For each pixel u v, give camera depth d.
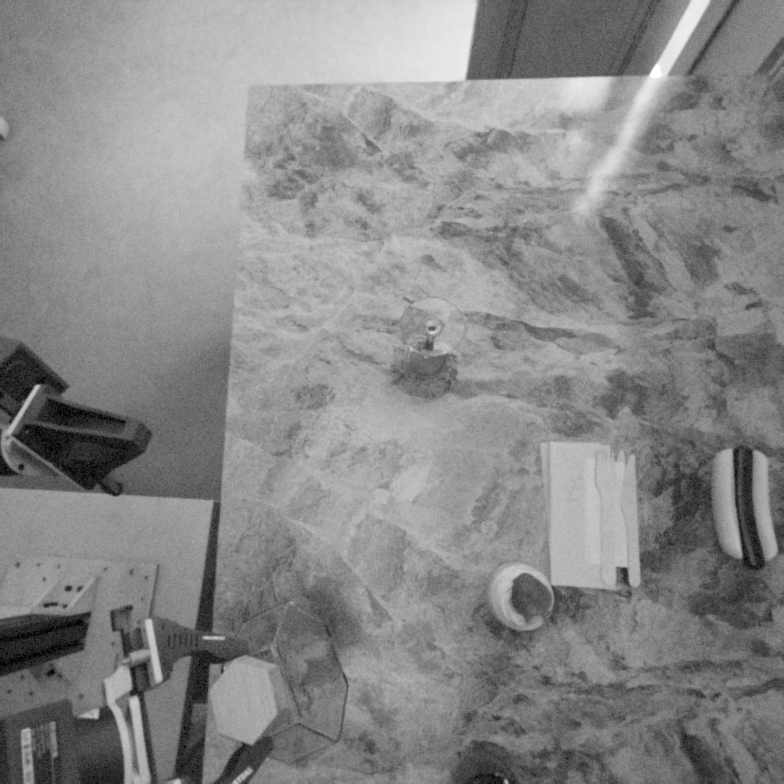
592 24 1.303
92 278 1.640
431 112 0.901
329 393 0.761
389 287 0.808
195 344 1.575
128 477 1.465
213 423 1.506
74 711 0.884
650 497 0.717
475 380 0.765
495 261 0.819
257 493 0.722
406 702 0.649
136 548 0.957
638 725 0.640
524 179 0.861
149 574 0.934
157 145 1.779
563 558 0.689
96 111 1.821
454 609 0.679
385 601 0.682
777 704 0.645
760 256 0.818
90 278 1.640
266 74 1.860
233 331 0.790
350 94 0.913
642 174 0.862
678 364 0.770
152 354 1.567
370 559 0.697
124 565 0.939
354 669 0.660
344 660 0.663
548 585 0.652
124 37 1.913
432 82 0.919
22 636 0.762
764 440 0.737
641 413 0.750
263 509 0.716
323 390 0.763
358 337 0.786
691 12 1.926
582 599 0.681
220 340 1.578
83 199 1.721
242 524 0.711
